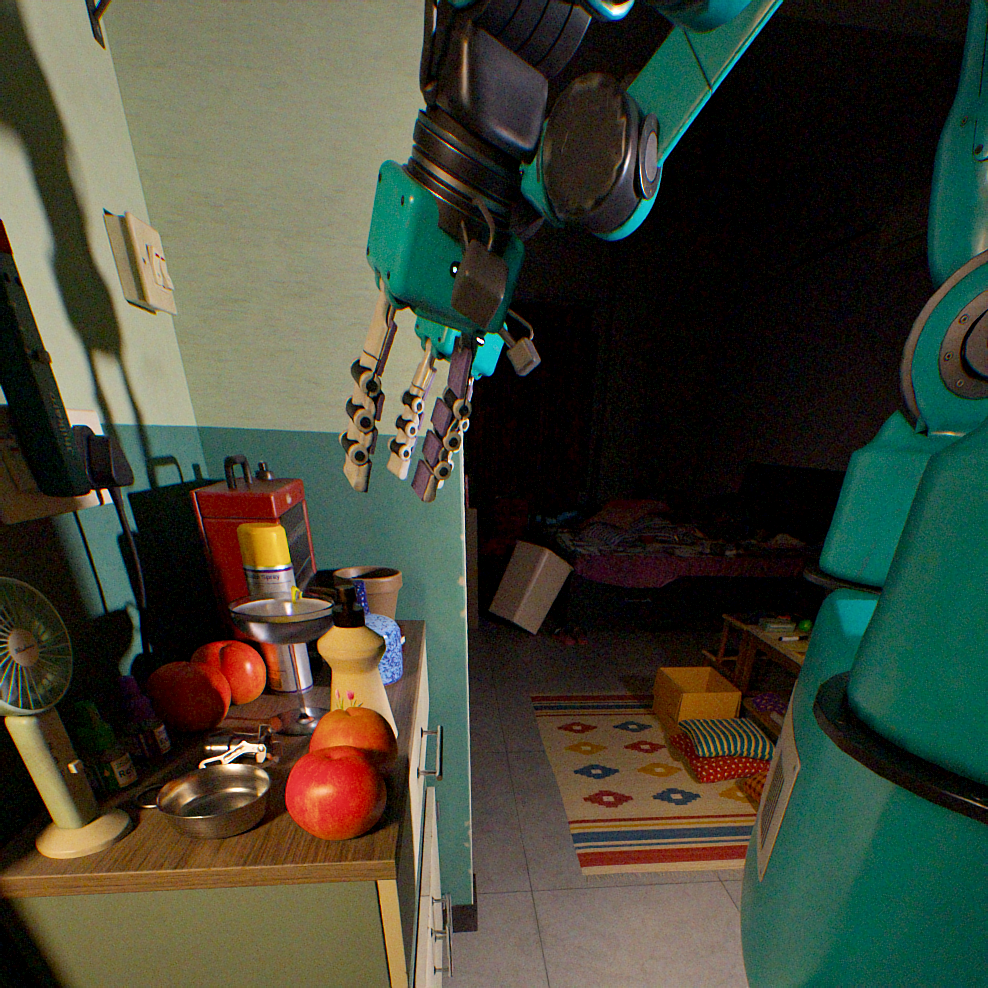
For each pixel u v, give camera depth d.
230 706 0.733
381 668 0.789
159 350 0.799
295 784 0.464
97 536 0.645
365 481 0.446
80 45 0.644
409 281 0.345
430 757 1.276
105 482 0.573
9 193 0.530
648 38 3.011
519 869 1.810
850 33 2.908
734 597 4.054
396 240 0.332
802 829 0.350
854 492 0.475
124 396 0.708
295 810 0.468
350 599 0.561
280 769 0.604
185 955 0.517
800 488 4.580
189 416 0.885
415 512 1.012
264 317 0.850
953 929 0.268
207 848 0.487
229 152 0.758
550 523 5.020
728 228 5.563
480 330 0.397
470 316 0.326
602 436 6.379
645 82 0.469
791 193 4.688
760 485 4.889
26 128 0.555
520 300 5.806
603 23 2.917
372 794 0.476
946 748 0.199
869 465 0.457
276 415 0.914
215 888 0.481
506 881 1.759
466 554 3.752
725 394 5.912
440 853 1.422
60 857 0.468
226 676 0.694
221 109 0.738
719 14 0.252
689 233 5.548
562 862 1.849
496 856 1.862
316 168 0.776
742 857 1.902
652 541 4.349
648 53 3.127
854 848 0.291
